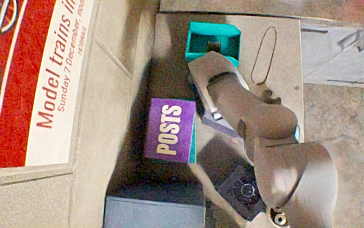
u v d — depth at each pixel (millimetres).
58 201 253
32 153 205
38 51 203
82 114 303
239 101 323
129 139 522
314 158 202
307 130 1455
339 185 1388
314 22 695
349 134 1431
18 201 188
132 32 490
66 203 270
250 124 267
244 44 673
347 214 1356
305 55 1016
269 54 663
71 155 280
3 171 171
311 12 675
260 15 693
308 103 1481
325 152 206
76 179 294
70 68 262
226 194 552
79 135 298
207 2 703
